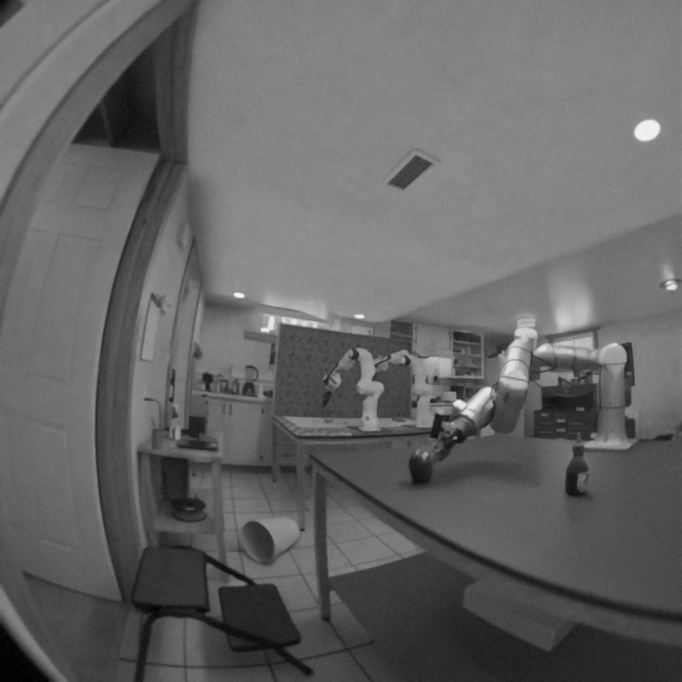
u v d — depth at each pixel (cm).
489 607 69.2
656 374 394.0
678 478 49.6
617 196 130.5
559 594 24.7
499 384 93.1
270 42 62.5
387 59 73.9
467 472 87.7
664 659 24.2
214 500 105.3
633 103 74.3
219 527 102.4
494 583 33.9
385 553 154.3
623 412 101.2
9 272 18.2
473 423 93.7
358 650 67.8
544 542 37.8
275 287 292.2
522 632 56.2
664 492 44.8
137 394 96.8
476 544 40.3
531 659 44.8
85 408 65.9
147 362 111.9
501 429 95.7
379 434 225.5
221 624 44.4
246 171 123.6
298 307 366.2
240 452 284.6
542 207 151.1
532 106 88.1
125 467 73.3
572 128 94.5
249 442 293.4
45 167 20.5
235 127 95.6
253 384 344.6
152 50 70.0
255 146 108.3
